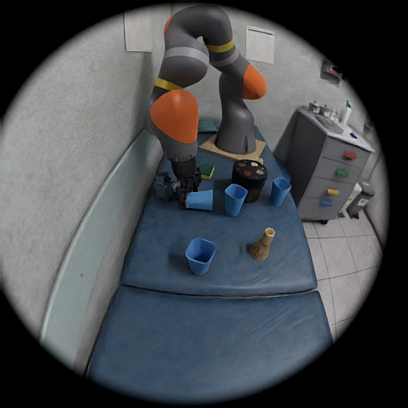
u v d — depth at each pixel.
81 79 0.253
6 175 0.142
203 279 0.467
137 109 0.577
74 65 0.215
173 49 0.355
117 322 0.349
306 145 1.063
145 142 0.672
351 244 1.193
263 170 0.609
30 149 0.182
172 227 0.596
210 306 0.403
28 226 0.191
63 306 0.234
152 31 0.519
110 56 0.319
